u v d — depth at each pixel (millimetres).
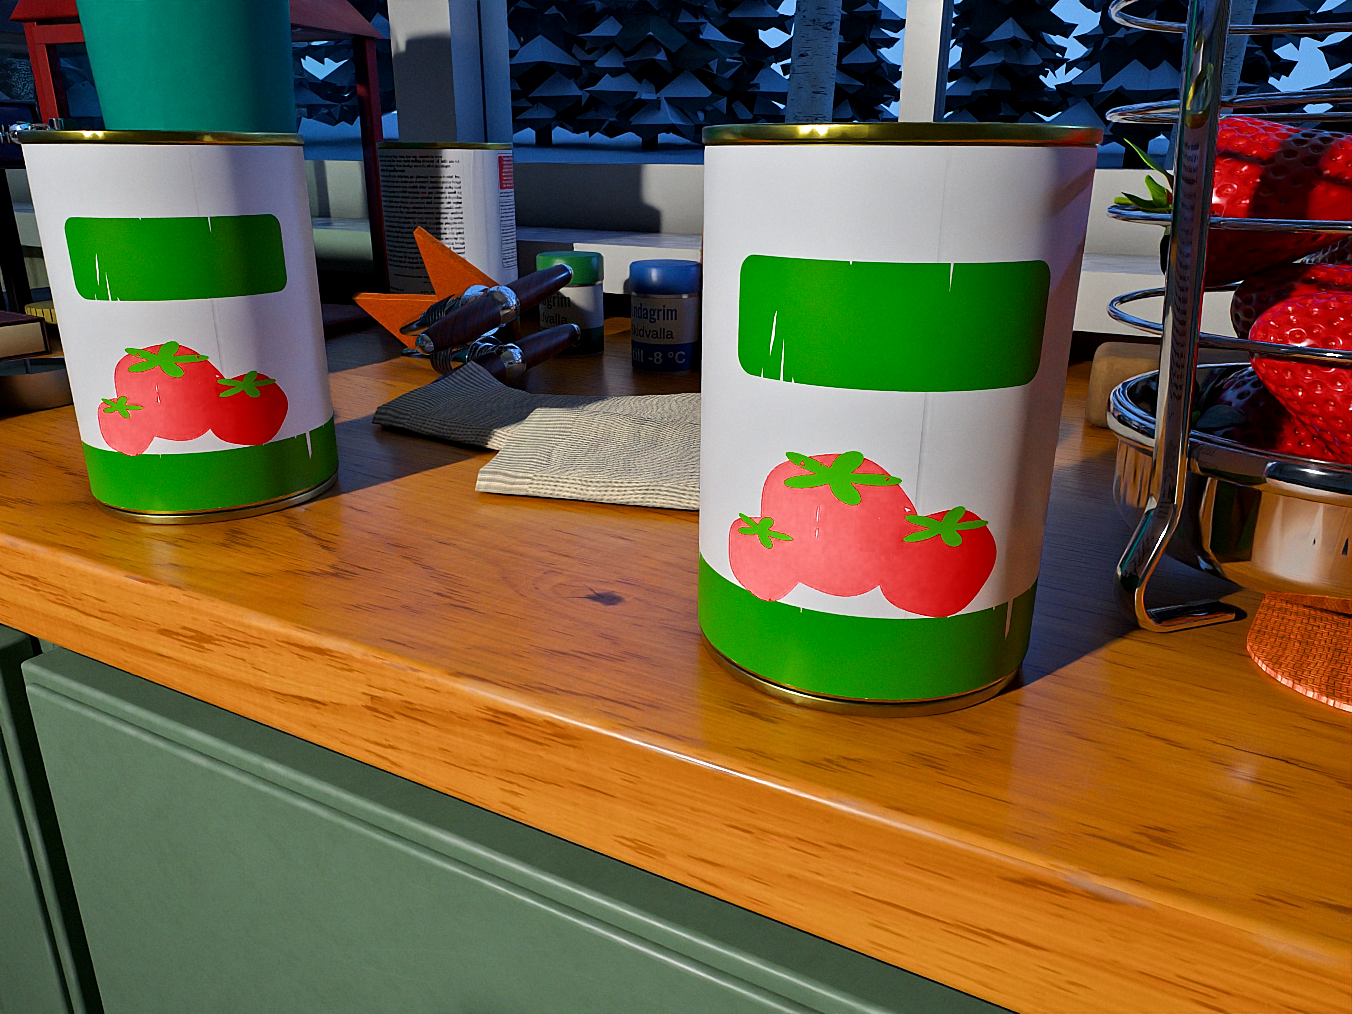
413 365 517
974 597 189
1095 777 178
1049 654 222
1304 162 220
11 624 297
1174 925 148
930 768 180
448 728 215
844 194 165
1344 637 227
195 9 403
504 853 257
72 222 267
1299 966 141
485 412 391
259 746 302
